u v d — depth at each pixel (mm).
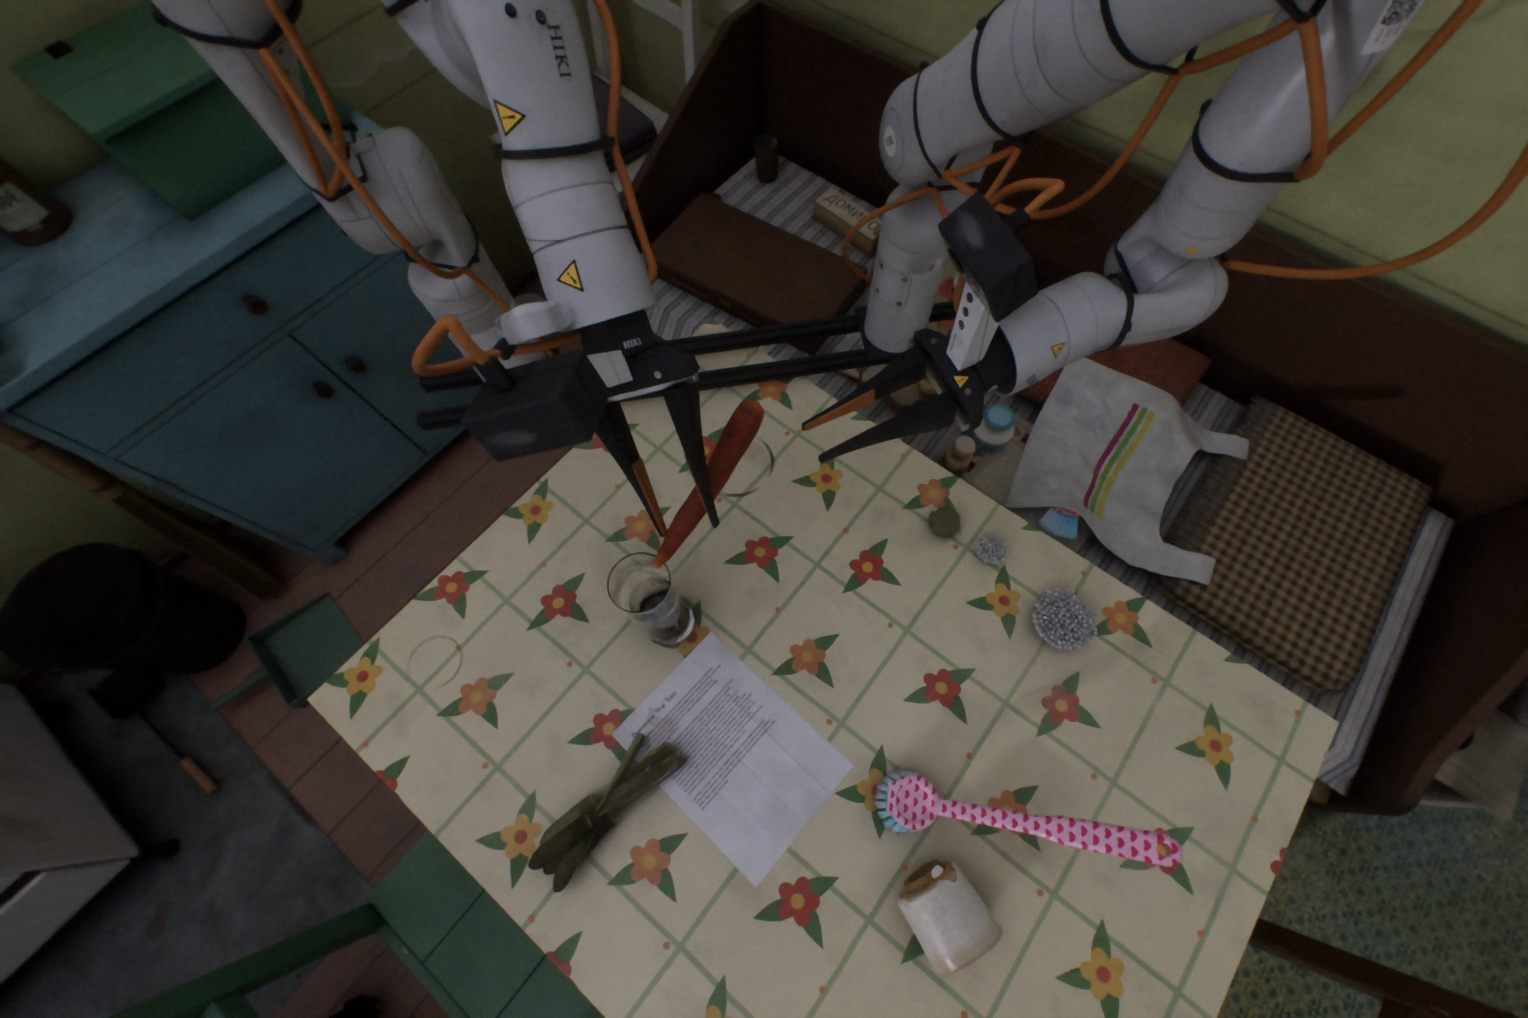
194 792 1334
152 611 1231
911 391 1155
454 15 306
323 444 1313
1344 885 1264
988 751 660
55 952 1220
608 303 383
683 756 646
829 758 657
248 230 974
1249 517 1064
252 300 1026
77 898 1120
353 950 1224
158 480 1093
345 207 508
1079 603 707
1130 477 1110
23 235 941
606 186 372
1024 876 614
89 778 1345
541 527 762
